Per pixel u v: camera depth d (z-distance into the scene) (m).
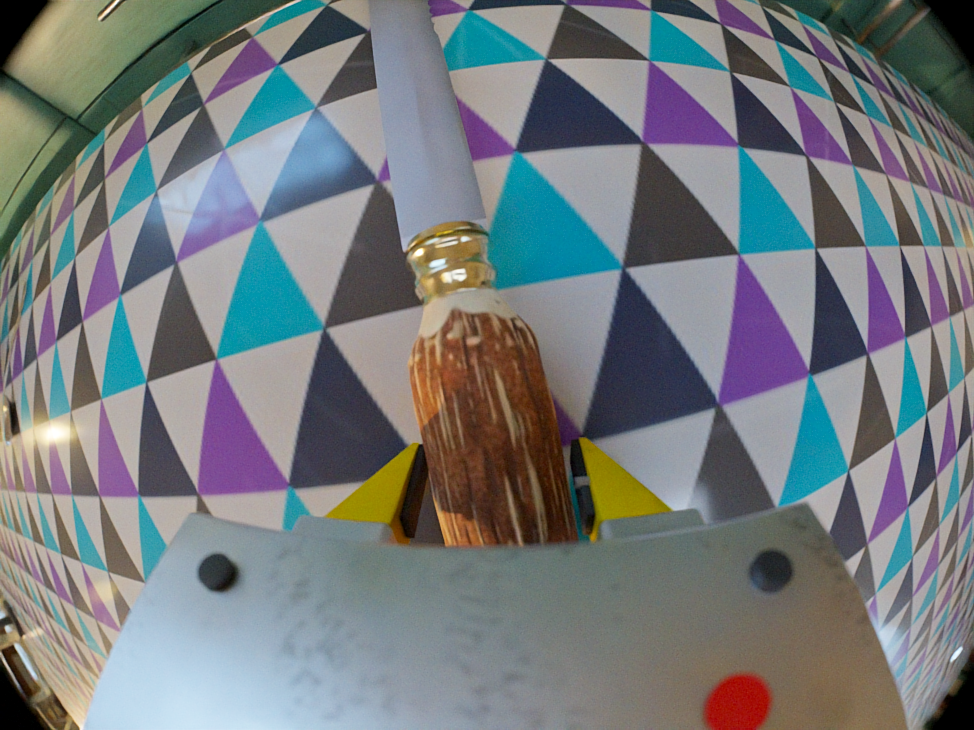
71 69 0.087
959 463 0.092
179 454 0.106
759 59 0.109
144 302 0.110
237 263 0.109
